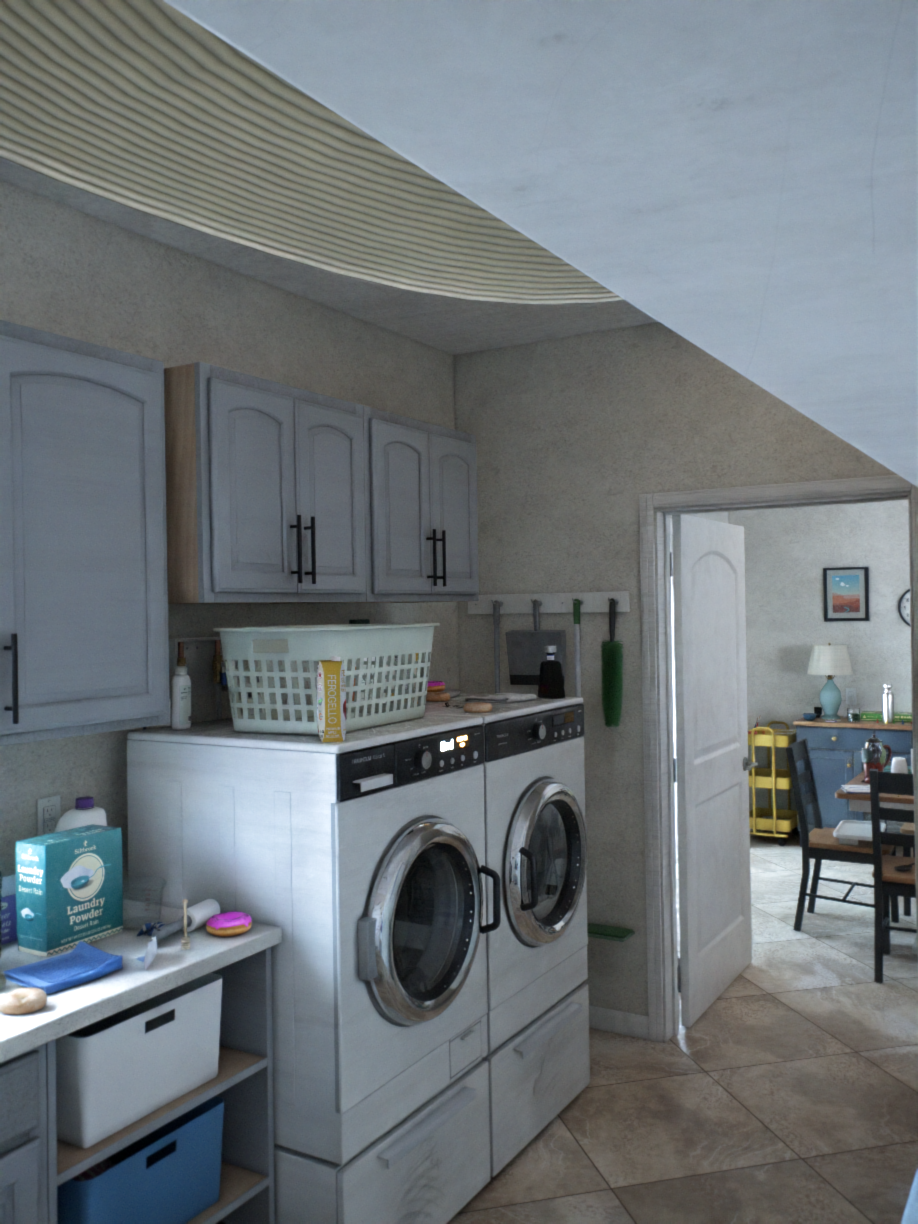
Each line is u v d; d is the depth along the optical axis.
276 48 0.145
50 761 2.721
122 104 0.213
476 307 3.782
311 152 0.237
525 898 3.119
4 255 2.631
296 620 3.570
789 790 7.607
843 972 4.754
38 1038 1.933
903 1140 3.275
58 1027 1.970
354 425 3.195
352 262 0.296
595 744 4.164
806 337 0.308
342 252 0.290
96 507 2.454
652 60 0.150
